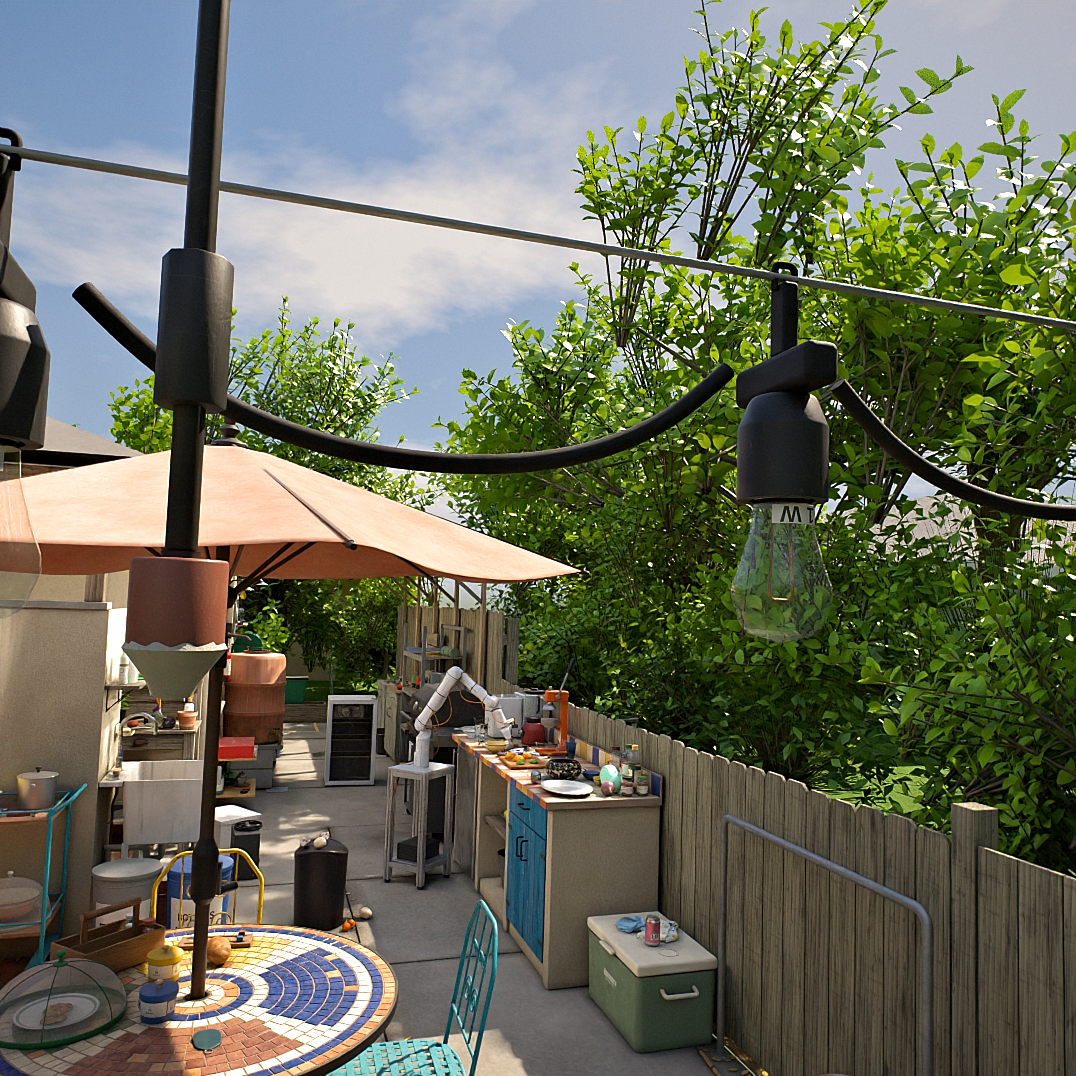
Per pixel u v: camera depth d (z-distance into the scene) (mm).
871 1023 2899
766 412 370
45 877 4053
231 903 5265
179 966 2520
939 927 2637
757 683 7470
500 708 5777
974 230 7155
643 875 4391
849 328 7324
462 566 2128
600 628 10701
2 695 4439
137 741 6165
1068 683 4405
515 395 9683
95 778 4545
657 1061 3579
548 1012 3981
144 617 214
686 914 4162
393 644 17184
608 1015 3928
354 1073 2584
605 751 5154
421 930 4928
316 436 319
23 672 4474
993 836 2548
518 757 5218
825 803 3193
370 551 3236
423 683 8505
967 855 2546
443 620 10141
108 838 4985
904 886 2785
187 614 216
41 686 4495
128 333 301
